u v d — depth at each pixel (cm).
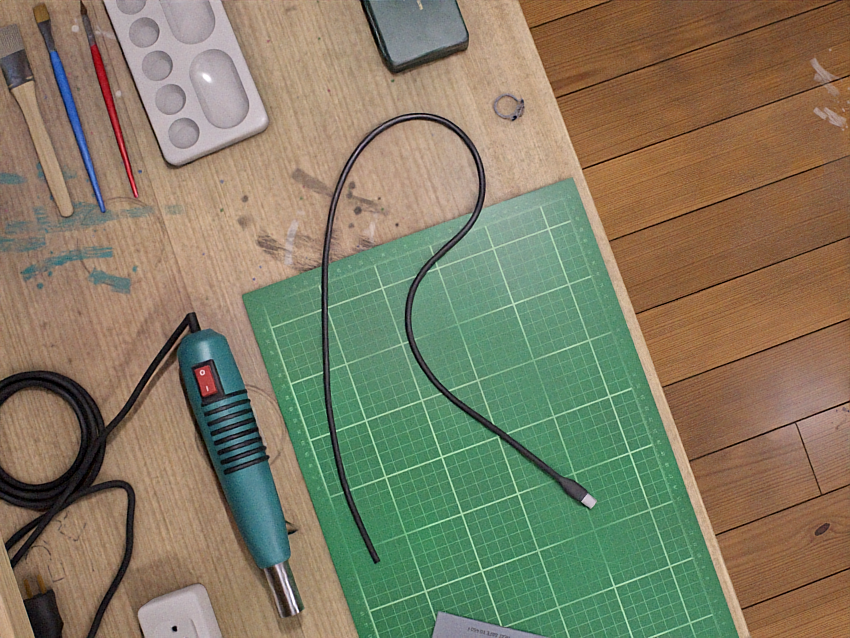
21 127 87.2
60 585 84.6
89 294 86.2
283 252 86.2
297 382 85.2
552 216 85.8
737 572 172.6
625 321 85.2
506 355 85.1
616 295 85.7
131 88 87.3
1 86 87.5
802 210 176.5
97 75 86.8
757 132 177.5
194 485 85.0
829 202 176.6
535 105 86.8
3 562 46.5
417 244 85.8
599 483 84.3
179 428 85.4
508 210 85.9
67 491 83.2
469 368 85.1
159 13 86.1
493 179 86.5
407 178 86.5
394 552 84.2
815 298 175.5
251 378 85.6
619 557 83.9
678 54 178.6
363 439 84.8
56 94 87.4
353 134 86.8
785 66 178.2
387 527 84.3
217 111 86.4
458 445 84.7
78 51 87.6
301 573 84.5
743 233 176.4
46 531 84.9
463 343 85.2
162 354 82.3
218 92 86.5
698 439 174.2
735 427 174.2
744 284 175.8
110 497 85.1
